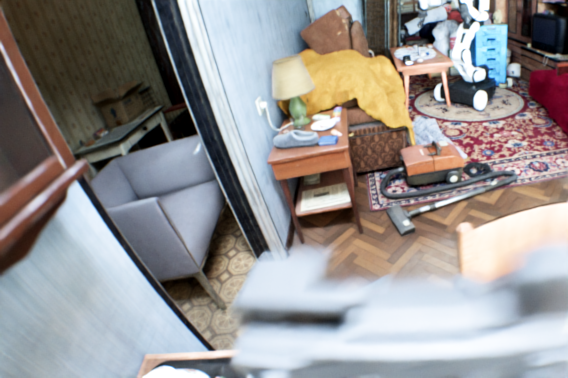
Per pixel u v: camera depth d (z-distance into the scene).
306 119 1.869
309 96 2.039
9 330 0.278
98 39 2.100
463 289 0.064
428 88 4.037
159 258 1.236
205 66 1.131
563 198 1.937
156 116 2.370
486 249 0.631
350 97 1.999
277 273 0.074
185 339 0.705
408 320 0.061
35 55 1.474
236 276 1.701
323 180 2.058
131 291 0.557
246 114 1.460
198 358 0.499
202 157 1.658
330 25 2.744
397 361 0.055
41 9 1.483
